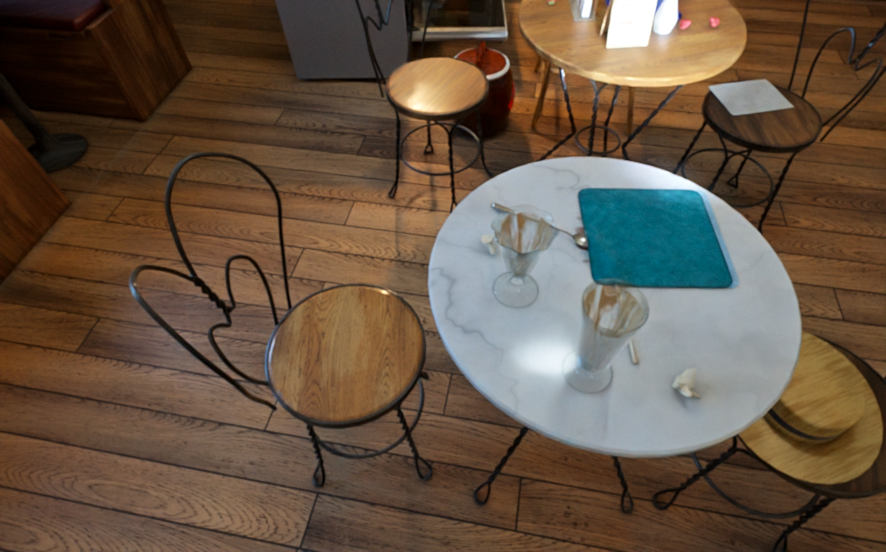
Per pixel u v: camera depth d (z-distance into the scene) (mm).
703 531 1300
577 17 1395
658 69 1247
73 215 2011
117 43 2158
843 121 2307
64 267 1852
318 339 1129
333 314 1168
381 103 2437
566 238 920
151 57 2355
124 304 1749
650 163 2152
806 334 1115
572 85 2506
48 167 2163
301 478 1392
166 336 1670
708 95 1665
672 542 1286
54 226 1976
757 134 1539
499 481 1381
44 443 1460
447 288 856
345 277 1807
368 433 1465
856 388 961
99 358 1624
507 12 2962
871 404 1016
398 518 1328
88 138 2304
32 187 1873
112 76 2192
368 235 1927
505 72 2065
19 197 1830
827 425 919
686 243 904
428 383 1557
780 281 856
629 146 2221
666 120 2328
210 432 1473
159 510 1347
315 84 2541
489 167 2150
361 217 1984
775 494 1351
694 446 692
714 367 762
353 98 2464
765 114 1600
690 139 2244
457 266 884
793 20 2863
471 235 927
